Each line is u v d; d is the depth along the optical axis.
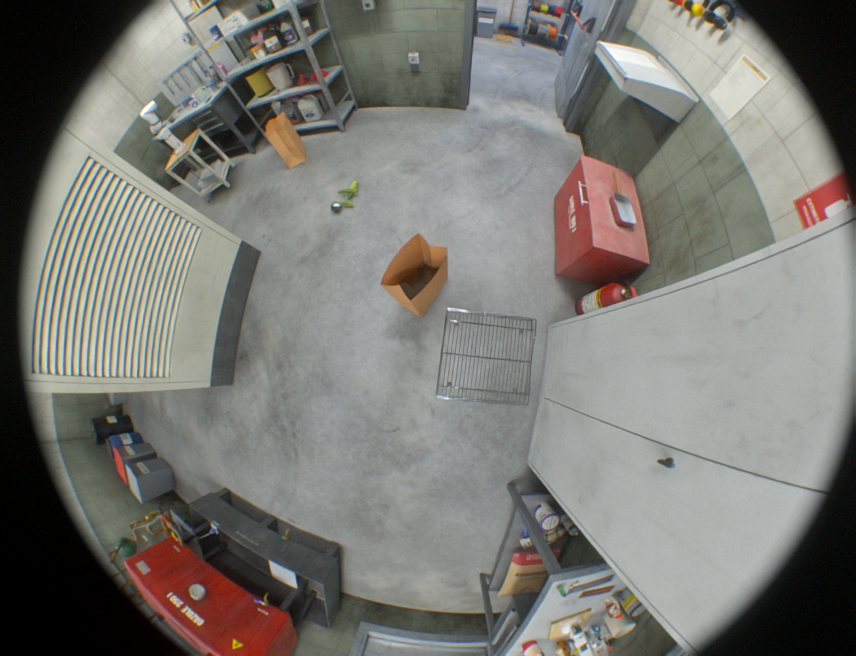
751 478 0.127
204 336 1.075
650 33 0.459
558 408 1.066
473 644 0.653
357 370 1.383
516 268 1.491
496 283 1.473
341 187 1.624
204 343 1.076
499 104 1.816
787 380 0.118
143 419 1.230
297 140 1.554
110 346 0.403
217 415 1.302
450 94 1.628
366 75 1.432
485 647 0.632
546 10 1.513
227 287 1.249
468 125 1.742
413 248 1.167
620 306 0.729
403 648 0.597
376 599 1.017
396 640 0.665
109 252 0.367
